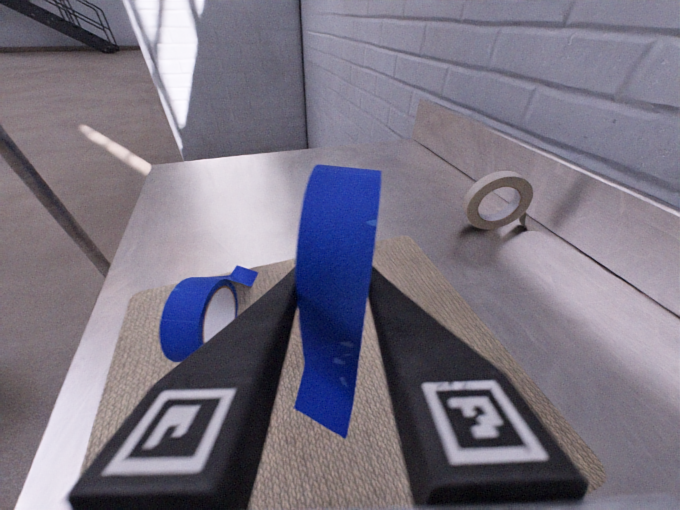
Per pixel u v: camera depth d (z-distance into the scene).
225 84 1.801
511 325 0.289
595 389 0.241
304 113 2.091
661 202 0.302
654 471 0.197
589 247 0.374
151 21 1.494
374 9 0.896
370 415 0.218
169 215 0.424
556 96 0.440
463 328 0.282
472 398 0.055
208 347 0.074
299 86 1.957
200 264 0.345
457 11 0.588
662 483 0.191
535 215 0.439
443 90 0.677
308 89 1.890
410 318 0.086
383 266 0.348
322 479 0.187
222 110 1.895
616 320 0.298
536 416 0.052
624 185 0.331
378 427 0.212
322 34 1.406
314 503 0.177
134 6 1.436
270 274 0.331
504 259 0.369
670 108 0.324
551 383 0.244
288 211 0.442
